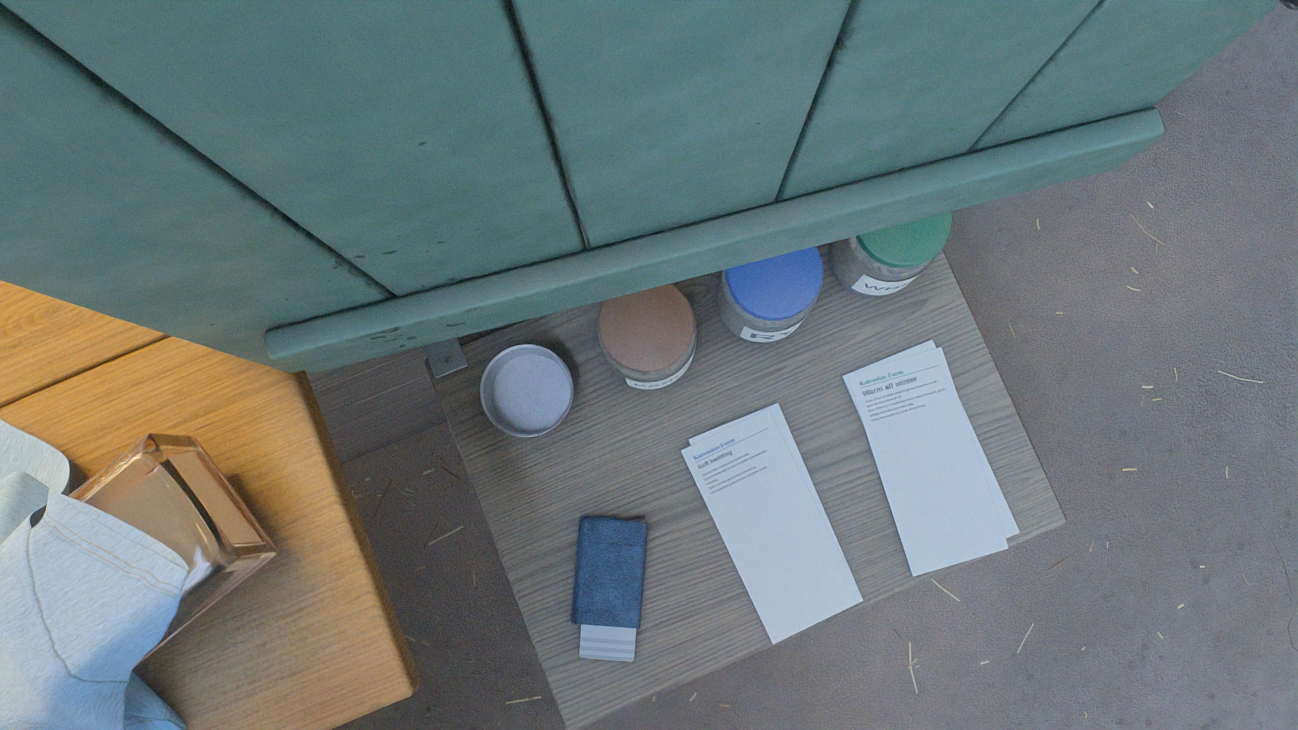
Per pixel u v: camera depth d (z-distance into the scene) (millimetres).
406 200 423
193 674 695
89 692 618
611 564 1006
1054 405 1671
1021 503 1021
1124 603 1634
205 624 699
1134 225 1704
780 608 1007
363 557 706
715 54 357
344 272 503
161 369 719
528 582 1017
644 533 1010
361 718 1626
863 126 483
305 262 472
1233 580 1636
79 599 606
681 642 1009
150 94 285
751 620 1011
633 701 1003
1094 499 1653
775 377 1037
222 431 713
